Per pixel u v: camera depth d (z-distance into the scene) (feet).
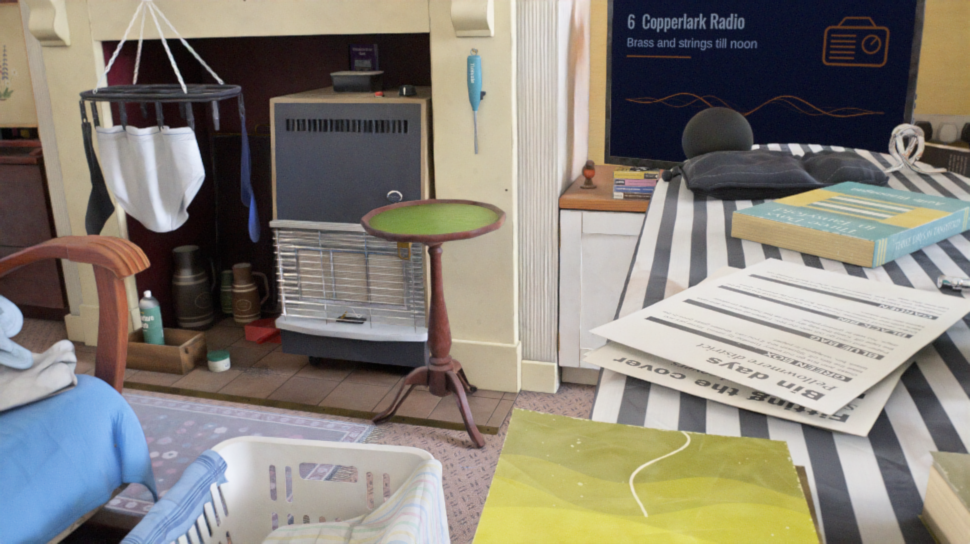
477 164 6.705
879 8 5.590
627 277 2.091
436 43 6.503
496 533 0.881
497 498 0.944
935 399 1.362
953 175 3.173
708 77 6.410
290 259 7.320
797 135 6.134
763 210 2.328
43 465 4.271
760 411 1.295
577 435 1.079
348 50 7.813
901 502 1.078
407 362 7.201
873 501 1.084
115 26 7.257
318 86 8.632
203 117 9.062
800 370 1.392
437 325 6.403
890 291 1.765
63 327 8.974
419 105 6.708
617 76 6.848
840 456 1.198
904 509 1.063
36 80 7.797
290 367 7.802
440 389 6.549
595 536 0.877
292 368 7.779
